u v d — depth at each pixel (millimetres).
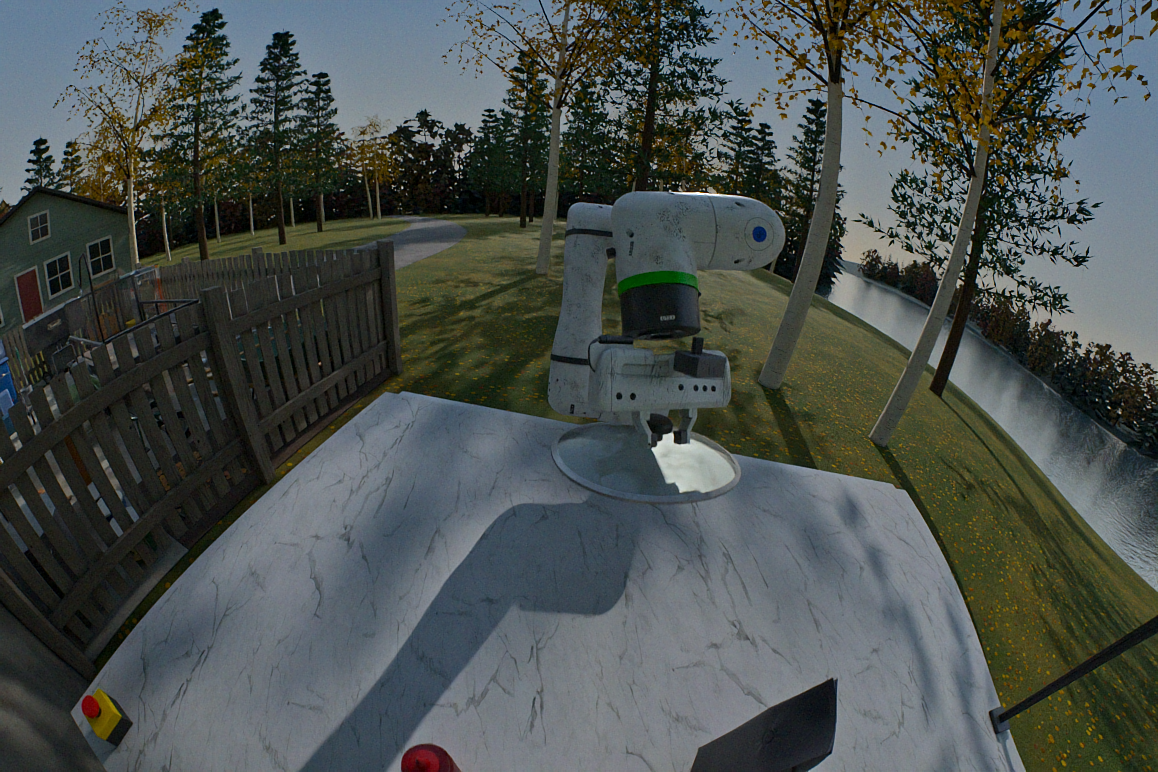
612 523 798
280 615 534
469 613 595
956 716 235
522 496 862
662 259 398
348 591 604
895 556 655
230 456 1833
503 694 474
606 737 416
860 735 319
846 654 471
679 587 651
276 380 2166
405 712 433
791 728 233
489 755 390
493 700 465
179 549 1492
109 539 1051
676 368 395
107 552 1013
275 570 613
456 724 427
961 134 1064
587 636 566
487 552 715
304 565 636
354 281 2687
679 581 663
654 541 754
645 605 619
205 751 281
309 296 2259
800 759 189
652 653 535
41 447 673
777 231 380
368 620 560
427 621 574
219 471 1793
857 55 1524
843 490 895
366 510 784
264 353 2023
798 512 824
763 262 413
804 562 683
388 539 721
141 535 1231
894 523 757
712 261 424
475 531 761
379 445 994
